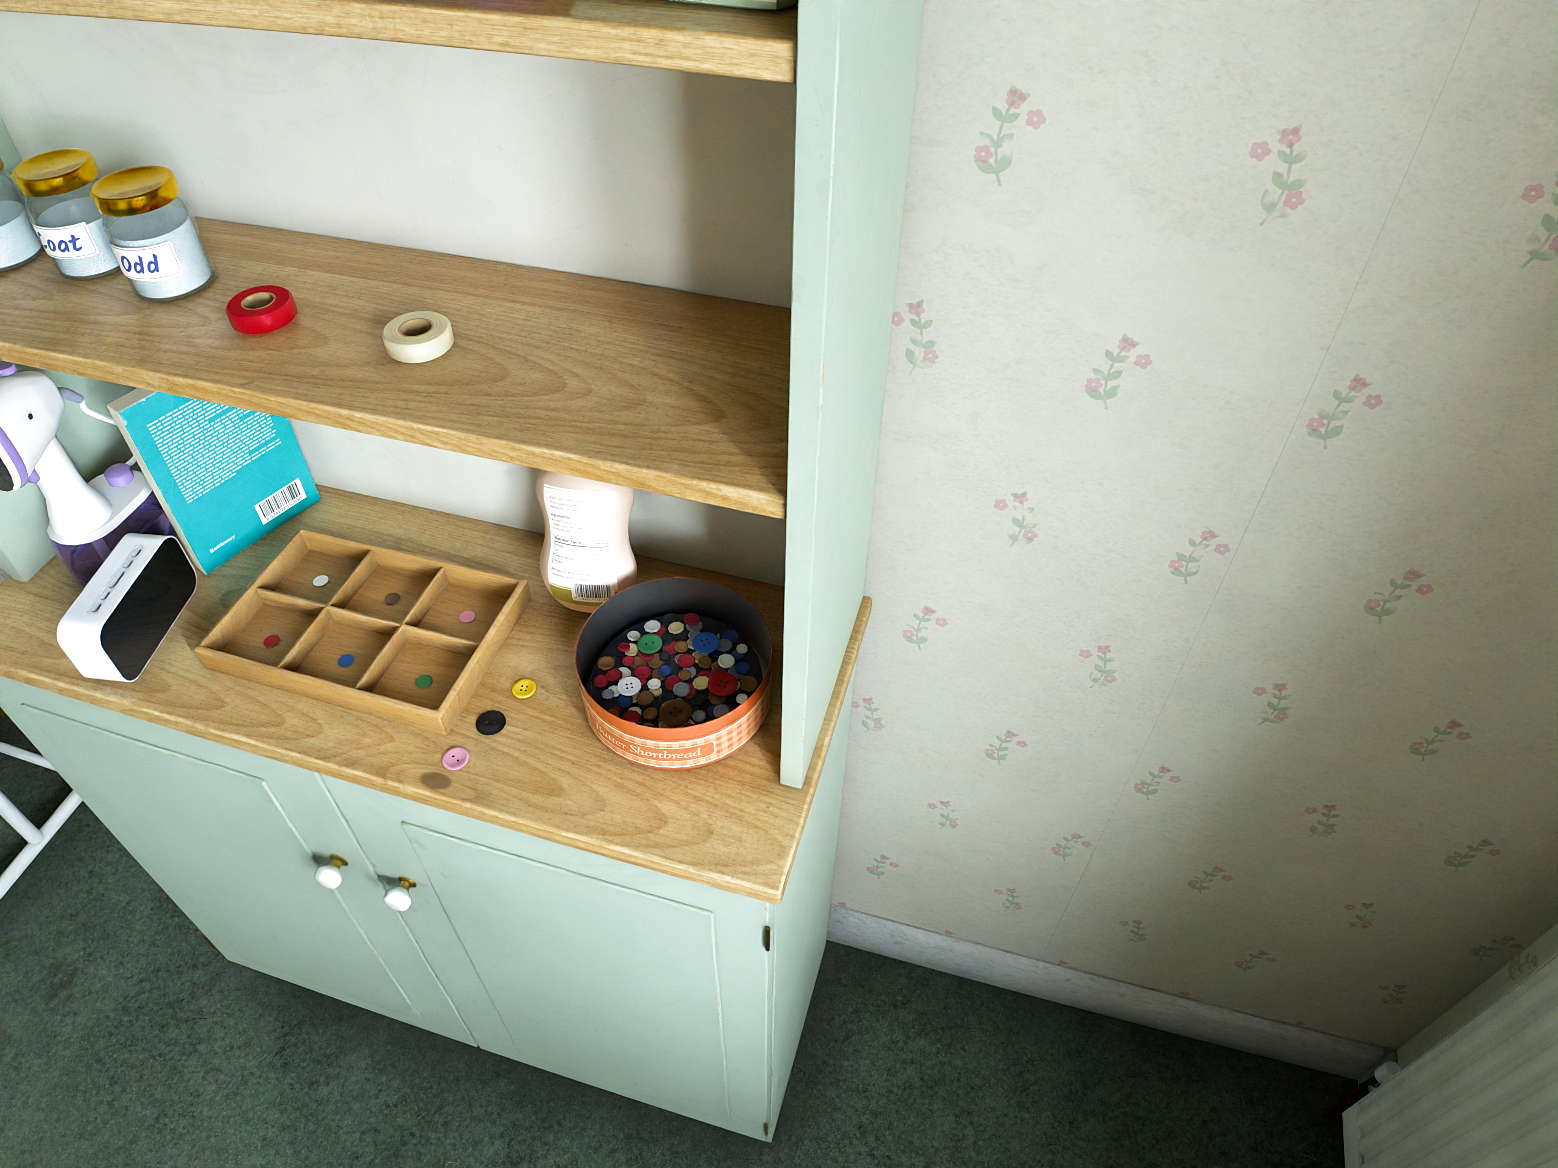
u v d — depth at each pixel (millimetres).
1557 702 916
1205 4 618
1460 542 831
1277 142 661
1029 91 685
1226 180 688
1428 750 1006
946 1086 1500
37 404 912
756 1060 1141
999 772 1234
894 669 1154
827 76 459
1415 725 988
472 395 733
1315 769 1073
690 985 1022
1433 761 1015
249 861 1156
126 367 758
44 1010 1548
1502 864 1094
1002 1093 1493
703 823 864
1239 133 664
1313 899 1237
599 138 763
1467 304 696
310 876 1128
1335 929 1268
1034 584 1003
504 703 949
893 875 1482
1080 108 683
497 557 1083
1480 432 759
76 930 1643
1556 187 628
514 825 872
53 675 964
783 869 835
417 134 804
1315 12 603
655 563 1079
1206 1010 1490
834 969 1625
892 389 890
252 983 1591
